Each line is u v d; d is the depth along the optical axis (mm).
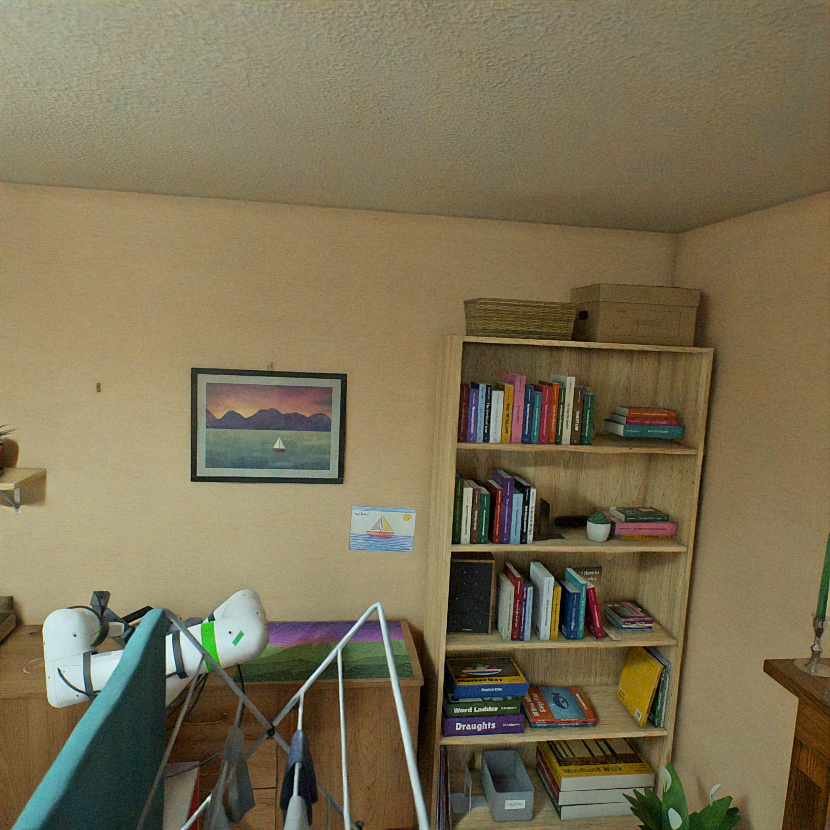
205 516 2367
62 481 2282
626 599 2610
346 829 725
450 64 1055
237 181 1957
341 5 884
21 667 2022
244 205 2247
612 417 2369
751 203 1922
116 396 2270
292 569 2438
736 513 2077
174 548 2367
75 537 2313
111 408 2273
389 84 1151
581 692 2583
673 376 2388
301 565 2441
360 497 2439
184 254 2241
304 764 960
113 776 775
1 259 2163
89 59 1105
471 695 2287
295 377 2329
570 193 1906
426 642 2452
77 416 2261
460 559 2237
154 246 2224
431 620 2360
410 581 2510
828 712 1433
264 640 1667
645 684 2396
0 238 2154
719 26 891
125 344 2252
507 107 1236
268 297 2298
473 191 1940
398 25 932
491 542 2205
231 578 2411
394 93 1192
